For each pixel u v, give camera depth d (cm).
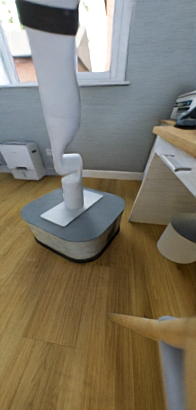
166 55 87.2
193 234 77.1
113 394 38.5
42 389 39.2
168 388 17.0
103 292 60.5
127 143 132.5
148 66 91.9
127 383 40.1
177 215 69.9
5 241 84.6
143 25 79.8
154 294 59.8
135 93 103.4
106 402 37.5
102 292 60.5
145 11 76.2
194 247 56.1
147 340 47.7
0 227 95.0
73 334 49.0
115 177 163.6
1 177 169.1
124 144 133.7
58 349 45.9
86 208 69.3
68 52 21.0
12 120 131.8
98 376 41.2
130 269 69.4
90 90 106.0
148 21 78.5
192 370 10.9
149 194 77.4
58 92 26.2
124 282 64.0
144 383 40.1
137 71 94.4
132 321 32.2
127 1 82.9
